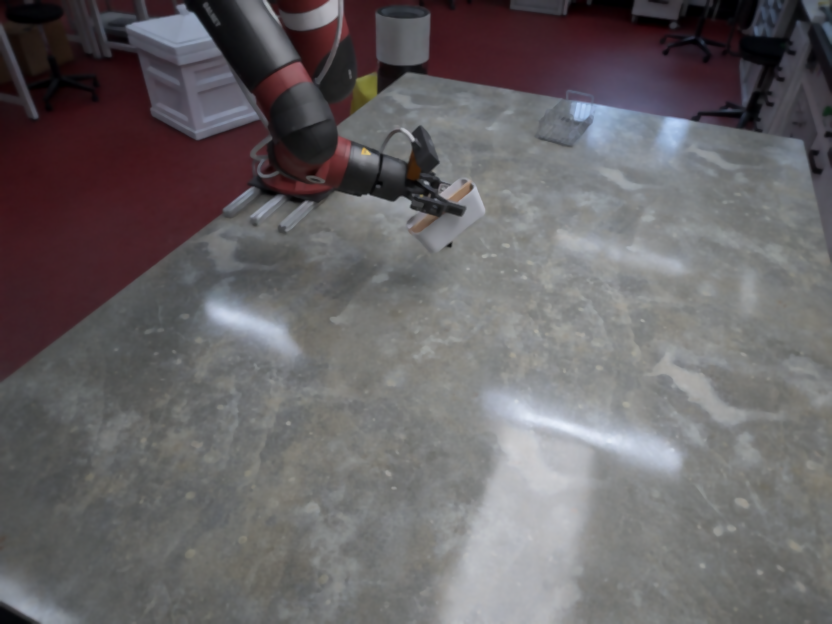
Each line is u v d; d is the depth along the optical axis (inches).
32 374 37.80
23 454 33.18
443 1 261.45
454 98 76.56
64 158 136.83
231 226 51.75
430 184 43.06
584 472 33.38
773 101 132.45
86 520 30.26
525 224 53.46
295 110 31.74
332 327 42.07
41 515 30.40
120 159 137.28
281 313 43.07
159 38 134.89
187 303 43.62
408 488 32.25
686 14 254.75
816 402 37.97
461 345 41.05
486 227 52.88
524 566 29.09
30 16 146.18
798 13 153.28
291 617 26.94
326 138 32.98
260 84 31.35
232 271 46.77
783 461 34.36
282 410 36.16
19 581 27.81
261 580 28.18
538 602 27.78
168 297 44.08
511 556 29.47
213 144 144.79
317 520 30.64
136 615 26.80
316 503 31.39
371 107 73.41
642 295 45.98
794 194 59.34
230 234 50.79
